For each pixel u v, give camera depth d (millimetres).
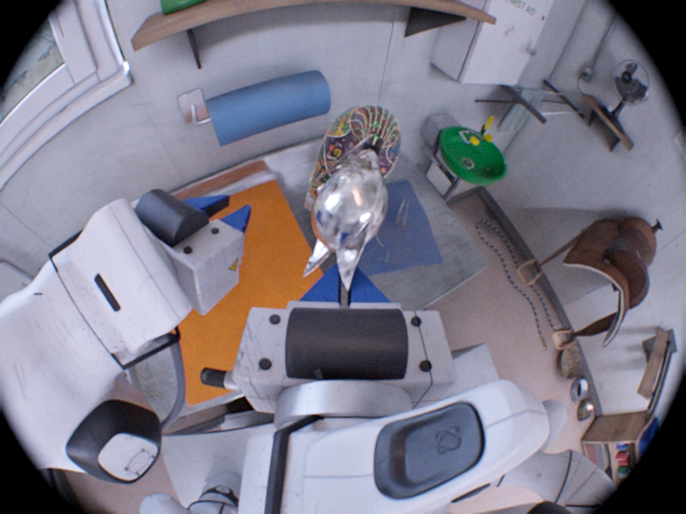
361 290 174
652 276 692
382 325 111
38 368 56
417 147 1111
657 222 563
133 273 87
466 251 740
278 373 109
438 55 638
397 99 801
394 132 249
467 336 1502
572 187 1174
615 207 898
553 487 192
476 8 378
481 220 1896
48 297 76
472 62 559
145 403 145
